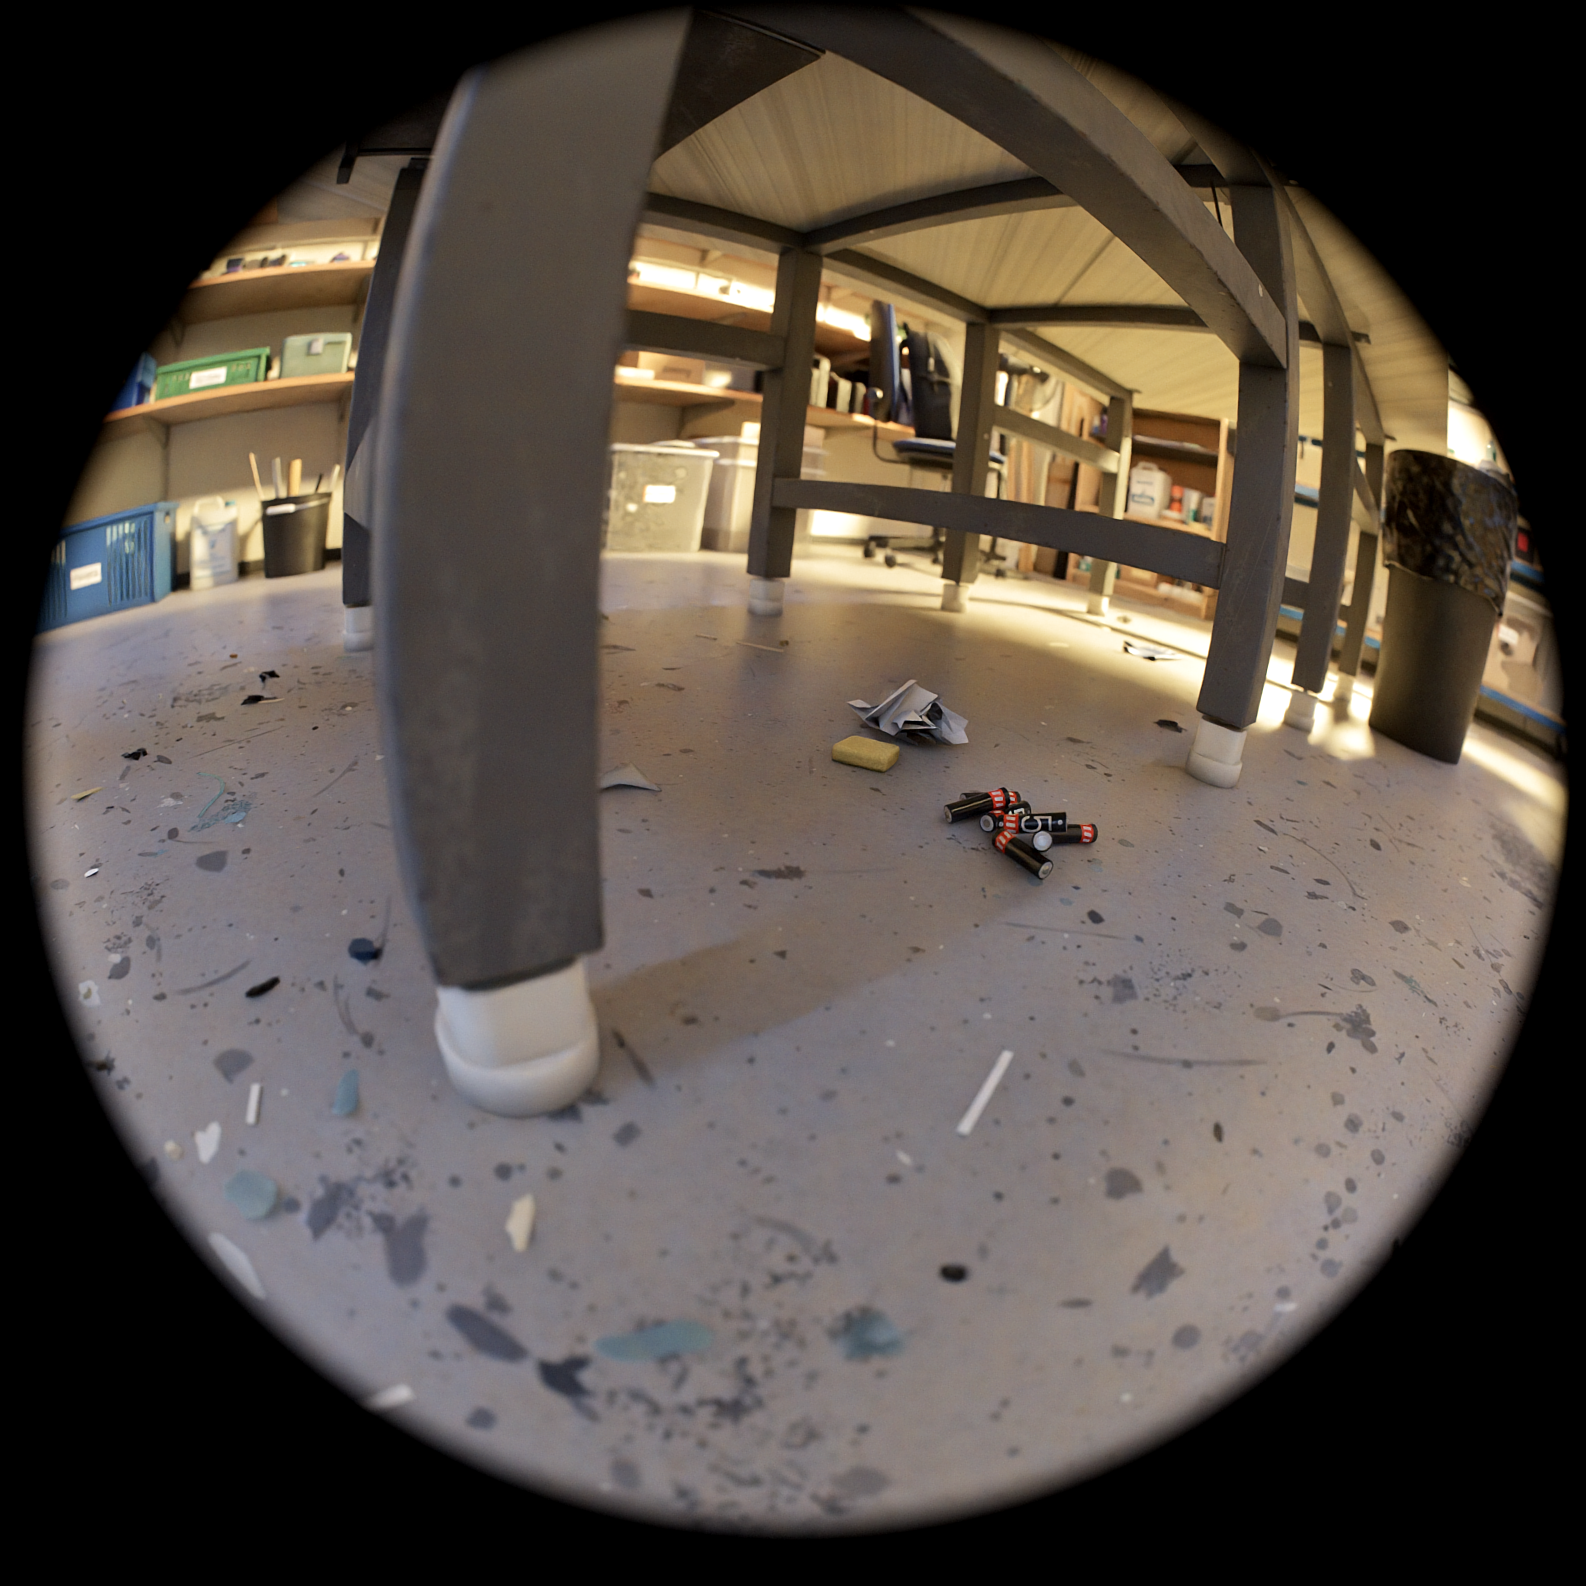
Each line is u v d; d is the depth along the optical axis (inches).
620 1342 5.60
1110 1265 6.76
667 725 25.13
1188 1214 7.37
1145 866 18.01
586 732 7.43
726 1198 7.95
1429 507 32.37
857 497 38.74
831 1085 10.19
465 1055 8.35
